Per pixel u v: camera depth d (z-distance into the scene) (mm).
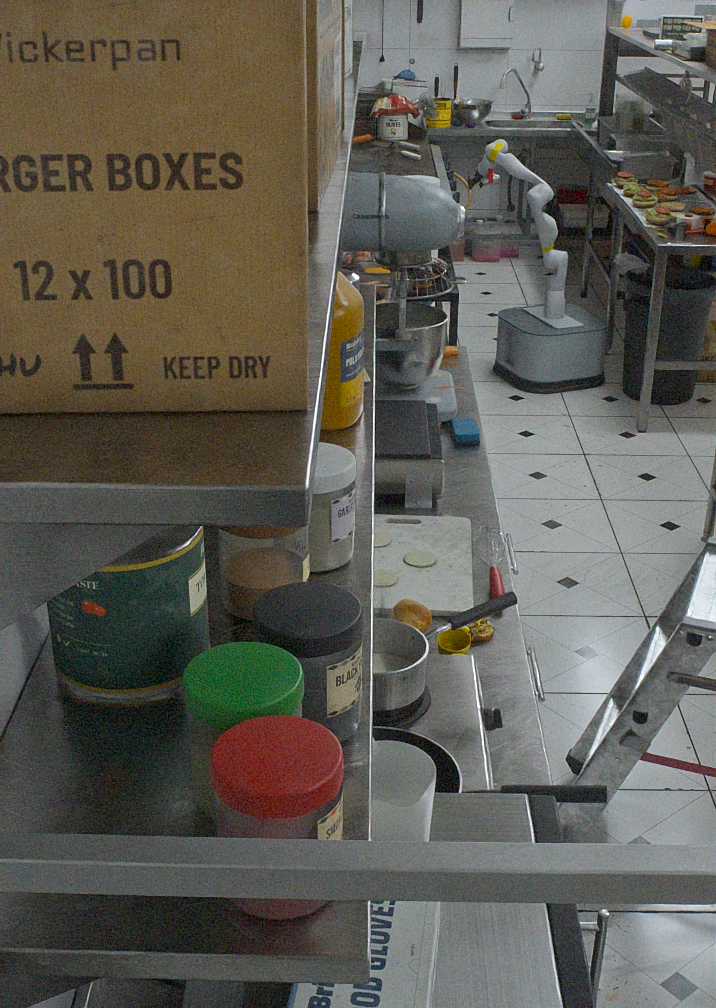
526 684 2110
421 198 2972
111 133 732
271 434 783
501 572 2468
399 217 2973
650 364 5322
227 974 892
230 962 887
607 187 6186
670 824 3119
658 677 2612
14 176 742
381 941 1107
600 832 3093
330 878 686
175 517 723
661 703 2636
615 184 6212
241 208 755
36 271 769
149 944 893
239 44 711
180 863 686
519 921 1223
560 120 8039
